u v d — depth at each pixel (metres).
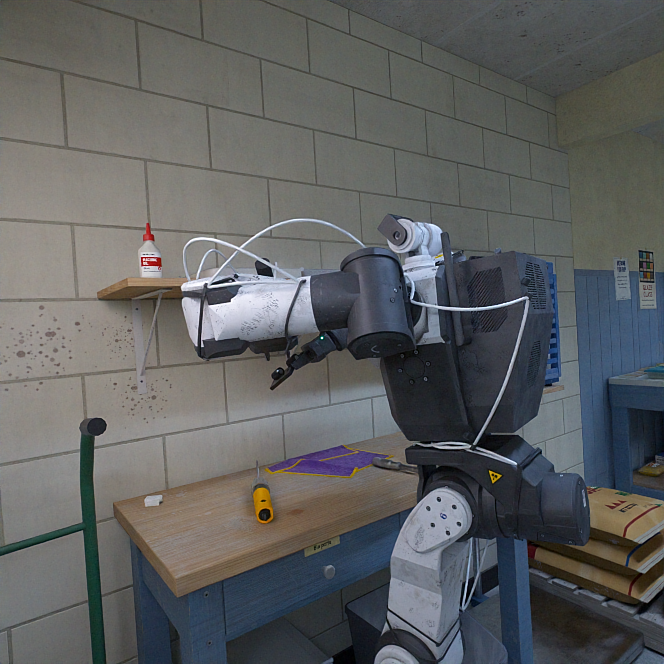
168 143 1.422
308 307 0.718
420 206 2.049
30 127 1.217
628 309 3.202
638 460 3.242
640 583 1.882
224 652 0.956
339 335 1.301
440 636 0.905
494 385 0.764
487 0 1.842
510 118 2.452
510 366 0.737
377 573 1.863
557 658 1.677
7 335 1.180
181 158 1.444
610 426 3.017
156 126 1.403
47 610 1.217
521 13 1.935
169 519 1.150
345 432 1.786
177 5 1.447
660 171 3.566
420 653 0.902
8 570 1.171
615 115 2.466
